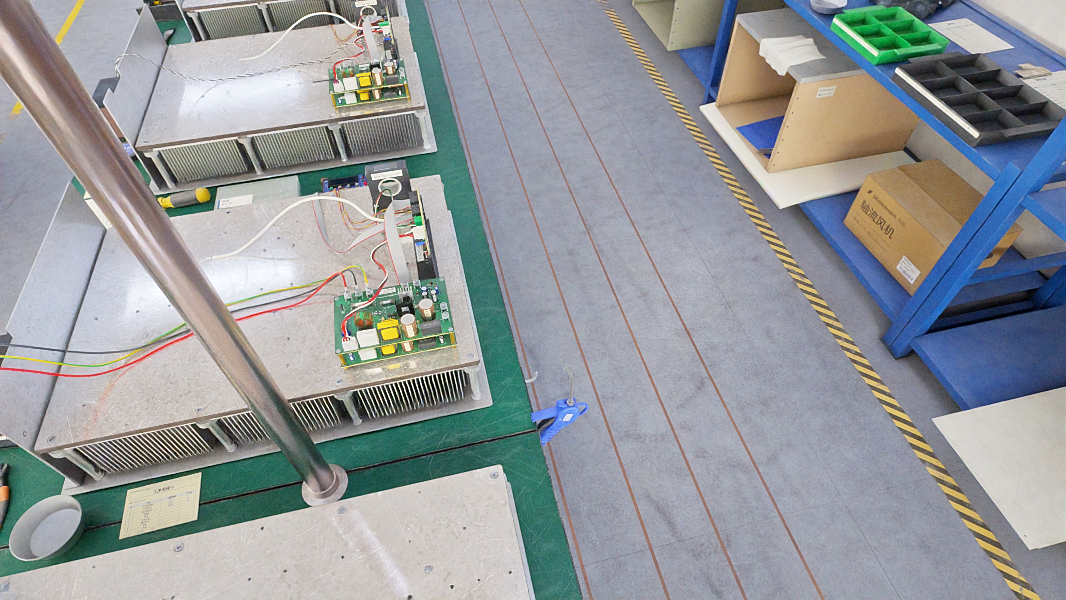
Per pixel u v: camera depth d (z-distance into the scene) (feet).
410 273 3.261
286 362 2.897
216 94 4.498
